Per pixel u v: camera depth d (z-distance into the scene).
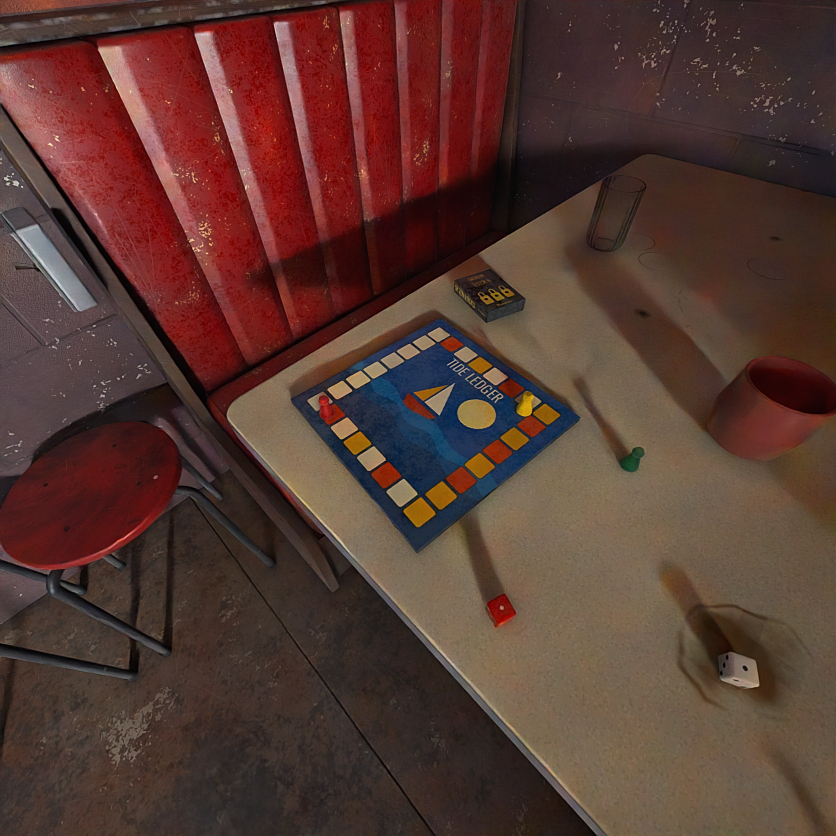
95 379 0.875
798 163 0.830
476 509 0.392
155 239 0.690
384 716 0.891
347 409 0.467
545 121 1.127
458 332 0.552
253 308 0.898
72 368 0.832
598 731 0.283
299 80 0.722
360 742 0.863
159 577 1.093
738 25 0.783
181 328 0.806
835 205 0.787
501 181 1.282
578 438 0.444
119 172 0.610
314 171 0.836
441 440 0.436
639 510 0.388
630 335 0.552
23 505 0.739
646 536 0.371
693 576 0.348
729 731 0.281
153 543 1.155
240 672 0.949
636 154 1.019
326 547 0.931
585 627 0.325
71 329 0.794
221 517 0.869
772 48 0.769
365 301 1.144
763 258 0.670
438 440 0.436
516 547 0.367
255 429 0.461
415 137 0.965
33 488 0.762
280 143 0.753
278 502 0.766
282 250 0.875
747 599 0.335
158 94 0.595
